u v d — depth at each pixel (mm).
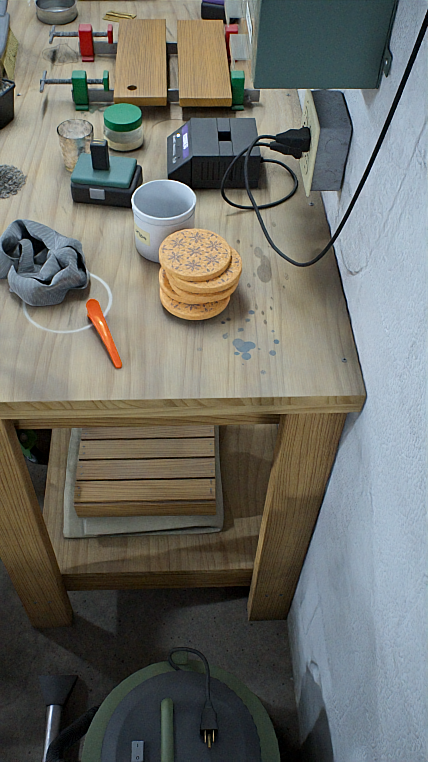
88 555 1538
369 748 961
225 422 1107
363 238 946
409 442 774
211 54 1390
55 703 1504
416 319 745
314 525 1323
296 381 949
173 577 1544
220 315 1021
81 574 1515
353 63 832
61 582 1503
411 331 761
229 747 1113
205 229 1138
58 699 1512
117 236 1122
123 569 1520
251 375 954
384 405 865
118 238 1120
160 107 1357
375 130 881
